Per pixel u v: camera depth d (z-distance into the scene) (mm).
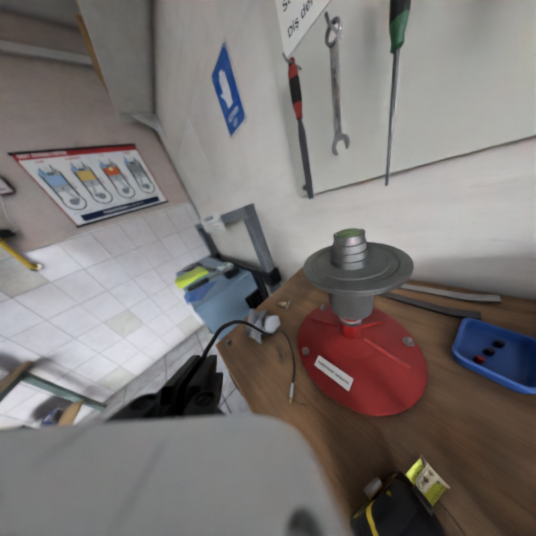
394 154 286
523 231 230
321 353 284
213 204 1117
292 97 318
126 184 1112
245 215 640
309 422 217
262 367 318
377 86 253
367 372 231
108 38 558
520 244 238
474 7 163
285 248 757
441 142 237
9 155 755
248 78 422
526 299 258
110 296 1165
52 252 923
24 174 799
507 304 262
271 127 457
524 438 145
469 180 244
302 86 331
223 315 797
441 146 239
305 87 329
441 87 209
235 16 356
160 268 1383
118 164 1057
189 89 626
